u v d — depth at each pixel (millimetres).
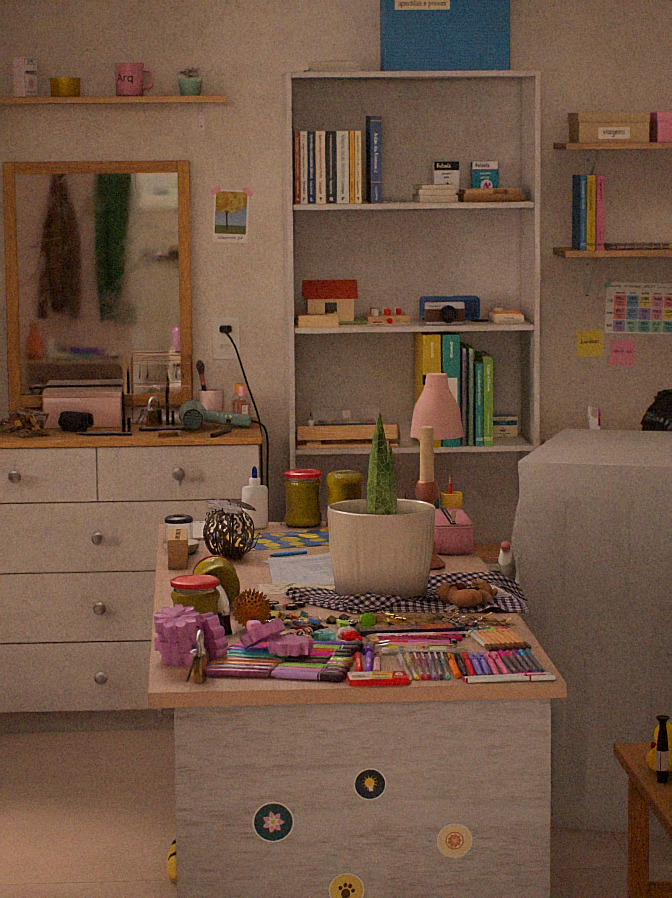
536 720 3814
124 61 6552
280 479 6740
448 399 4981
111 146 6582
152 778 5933
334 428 6479
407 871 3836
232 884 3820
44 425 6279
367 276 6655
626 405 6773
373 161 6394
